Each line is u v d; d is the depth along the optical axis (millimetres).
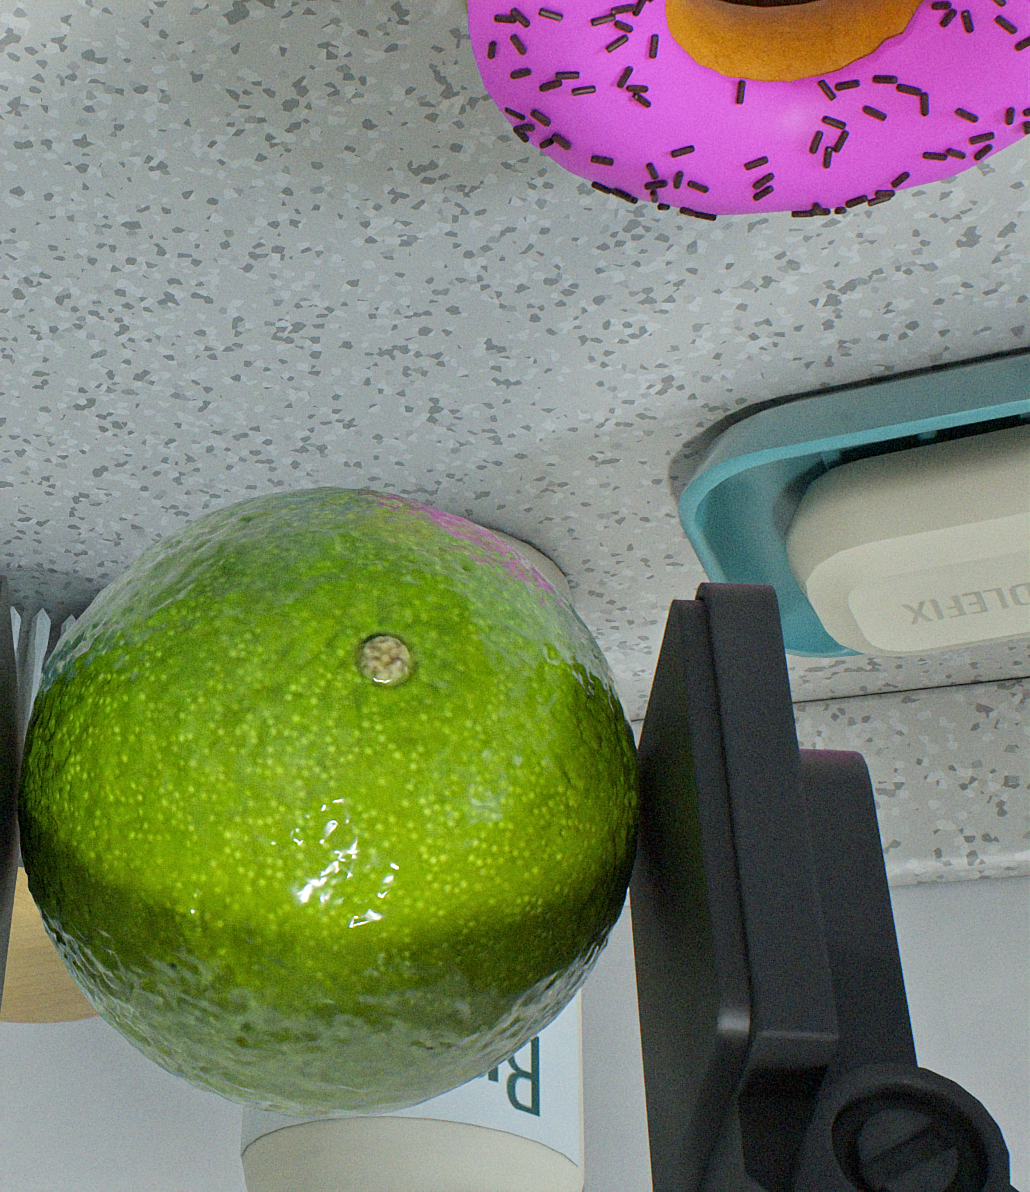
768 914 154
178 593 175
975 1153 147
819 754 173
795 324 477
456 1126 475
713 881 157
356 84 433
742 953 153
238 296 490
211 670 169
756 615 170
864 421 477
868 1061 155
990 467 474
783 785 160
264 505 182
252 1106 184
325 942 166
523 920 168
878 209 446
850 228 451
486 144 443
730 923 155
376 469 538
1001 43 361
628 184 399
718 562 521
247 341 503
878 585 491
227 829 166
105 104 445
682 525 510
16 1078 662
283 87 436
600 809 172
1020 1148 538
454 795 164
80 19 427
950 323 472
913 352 481
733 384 497
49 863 181
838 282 465
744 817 159
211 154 454
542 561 554
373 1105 179
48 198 470
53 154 459
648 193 400
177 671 171
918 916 575
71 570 591
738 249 460
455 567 173
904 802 578
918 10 369
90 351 512
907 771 582
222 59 431
